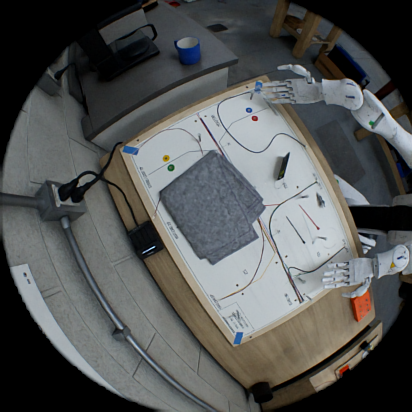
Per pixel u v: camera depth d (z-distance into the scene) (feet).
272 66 5.044
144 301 1.525
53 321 0.515
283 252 1.855
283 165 1.823
